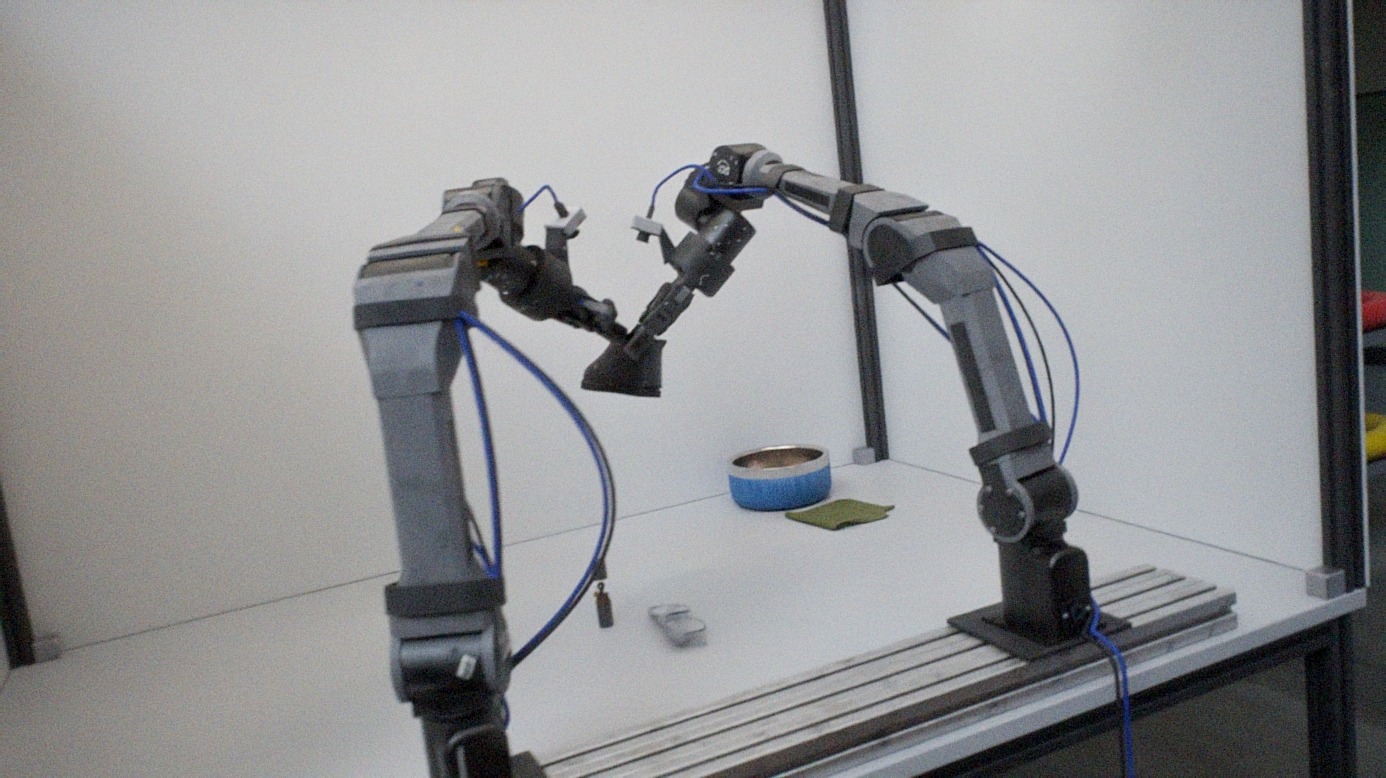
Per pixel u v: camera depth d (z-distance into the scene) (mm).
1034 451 1091
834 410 2018
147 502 1566
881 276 1141
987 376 1084
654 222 1351
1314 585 1205
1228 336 1324
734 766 920
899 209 1153
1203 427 1380
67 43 1479
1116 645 1086
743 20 1878
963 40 1665
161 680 1382
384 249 913
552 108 1756
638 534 1759
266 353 1614
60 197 1491
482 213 1064
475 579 851
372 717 1197
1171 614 1113
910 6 1765
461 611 850
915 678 1036
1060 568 1055
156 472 1568
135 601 1571
